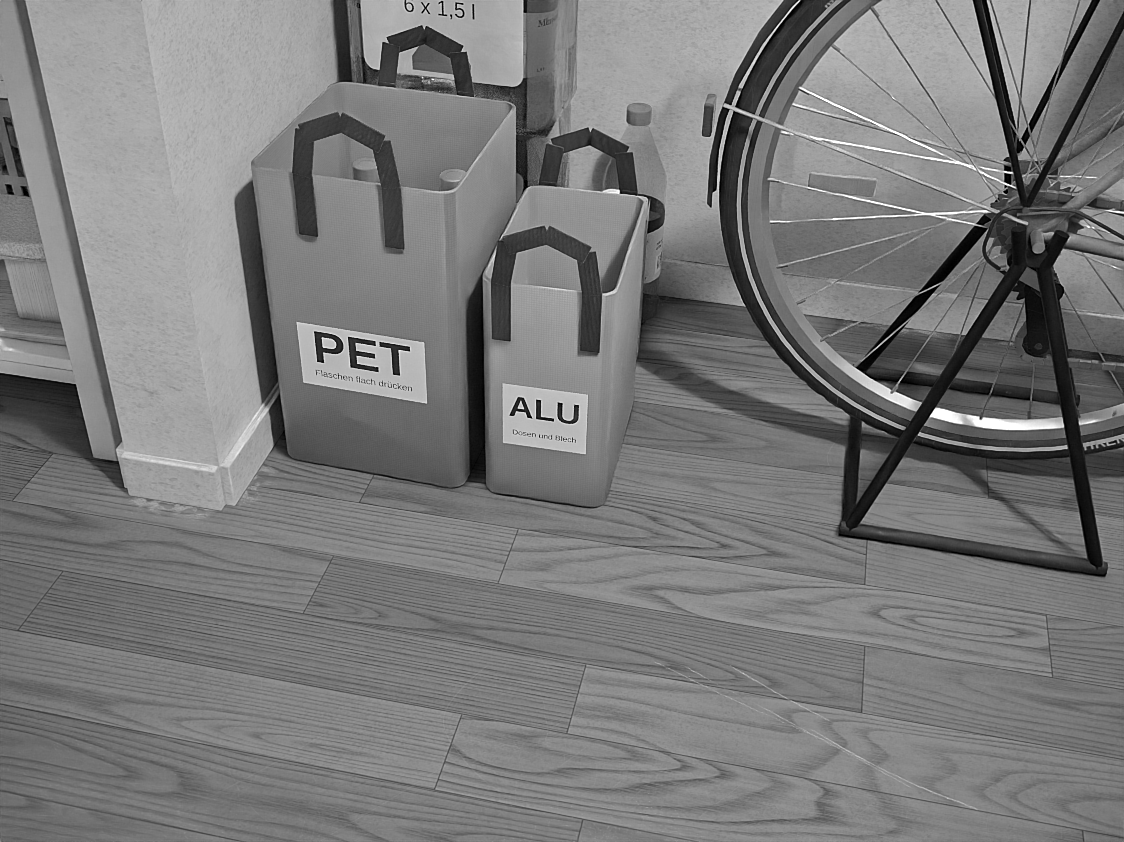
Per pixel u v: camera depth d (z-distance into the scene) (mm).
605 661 1400
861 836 1230
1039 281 1413
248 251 1550
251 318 1587
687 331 1922
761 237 1547
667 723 1334
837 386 1637
